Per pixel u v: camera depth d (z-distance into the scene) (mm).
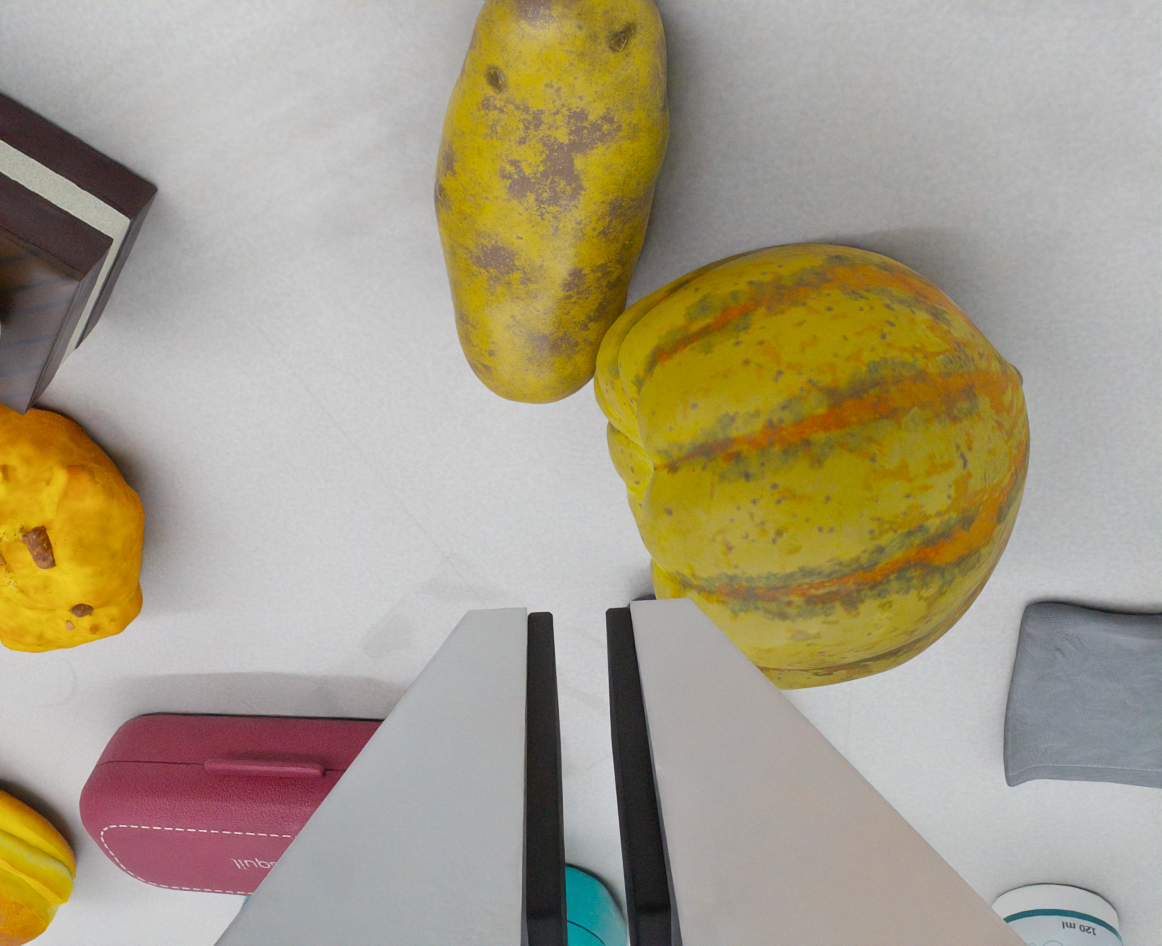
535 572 369
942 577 225
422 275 304
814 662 233
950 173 259
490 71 232
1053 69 241
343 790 76
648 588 364
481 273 258
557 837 75
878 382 217
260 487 369
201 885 457
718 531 218
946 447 218
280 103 280
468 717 83
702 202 275
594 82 228
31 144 287
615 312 270
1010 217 263
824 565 216
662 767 76
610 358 253
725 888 66
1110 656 341
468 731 81
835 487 213
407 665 414
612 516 347
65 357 318
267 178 294
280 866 70
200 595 411
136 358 343
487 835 71
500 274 257
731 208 275
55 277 272
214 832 428
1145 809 387
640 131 238
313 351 328
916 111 252
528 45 226
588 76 227
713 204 275
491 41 230
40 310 280
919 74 246
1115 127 246
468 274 261
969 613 345
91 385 354
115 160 299
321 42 268
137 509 362
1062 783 387
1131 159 249
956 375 224
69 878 535
